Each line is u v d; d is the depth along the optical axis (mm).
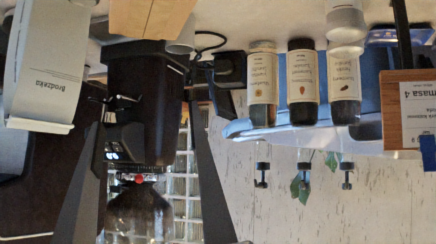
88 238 134
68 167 823
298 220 2527
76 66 498
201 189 130
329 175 2494
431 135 466
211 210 122
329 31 480
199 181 133
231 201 2737
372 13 602
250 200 2683
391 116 495
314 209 2497
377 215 2324
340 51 553
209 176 134
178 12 376
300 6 597
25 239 671
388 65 891
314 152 2360
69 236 122
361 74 947
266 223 2610
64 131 506
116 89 768
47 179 752
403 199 2272
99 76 1957
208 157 142
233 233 113
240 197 2715
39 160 732
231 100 2767
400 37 505
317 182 2519
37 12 439
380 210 2321
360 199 2386
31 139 720
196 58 858
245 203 2694
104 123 706
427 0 524
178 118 822
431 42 715
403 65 498
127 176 740
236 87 886
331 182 2481
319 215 2477
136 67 754
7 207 634
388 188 2324
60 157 798
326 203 2472
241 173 2741
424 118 475
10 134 757
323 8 599
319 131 1044
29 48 430
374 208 2339
